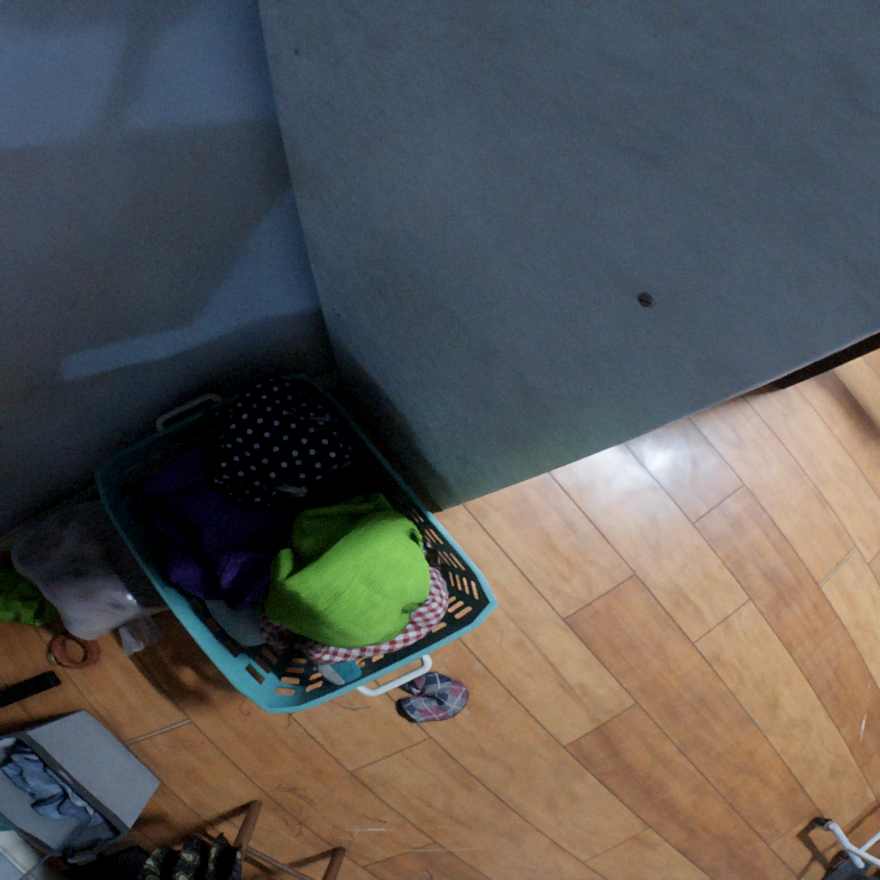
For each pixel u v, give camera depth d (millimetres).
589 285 171
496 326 258
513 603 907
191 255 438
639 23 74
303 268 568
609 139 114
